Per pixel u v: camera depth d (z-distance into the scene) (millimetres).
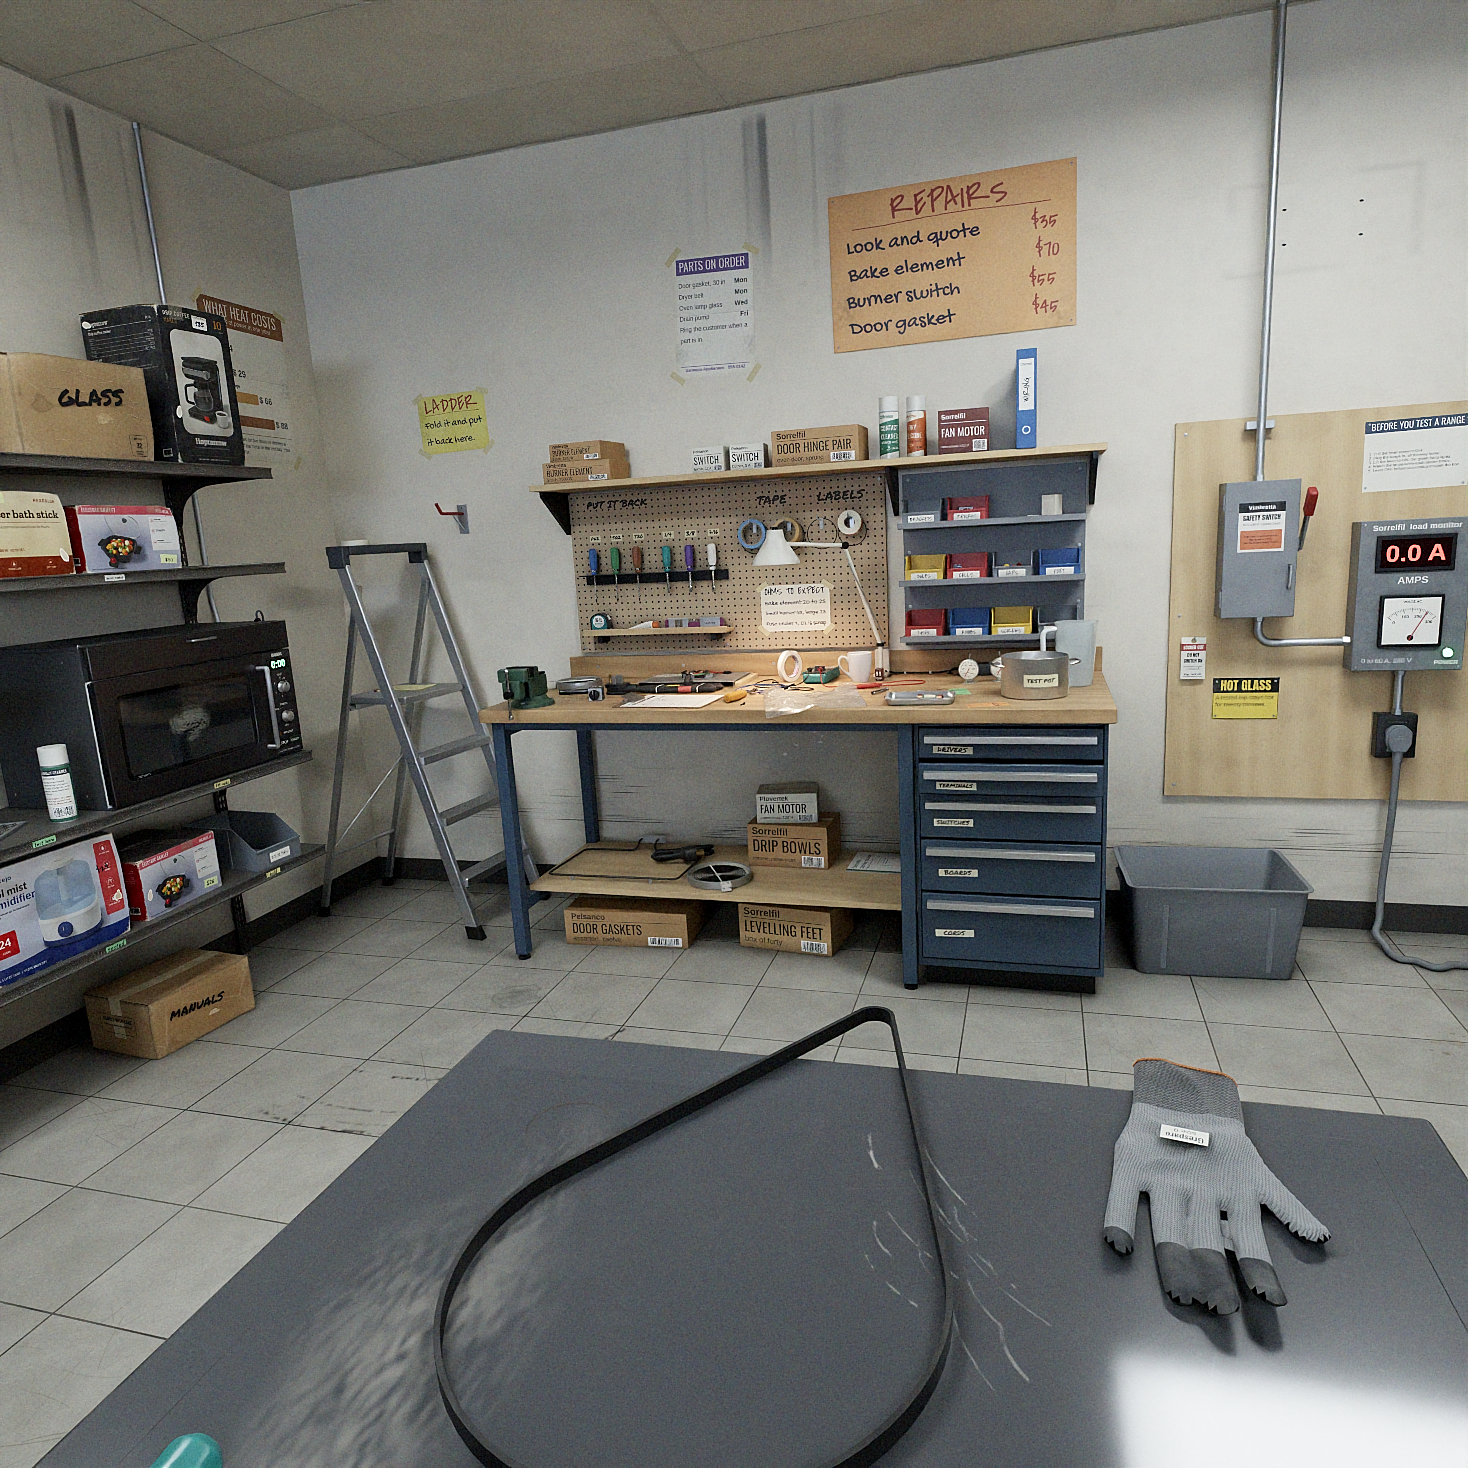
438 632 4188
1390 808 3211
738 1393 528
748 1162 722
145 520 2849
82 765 2744
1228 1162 675
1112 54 3089
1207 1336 548
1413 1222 628
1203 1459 477
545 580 4000
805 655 3727
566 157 3628
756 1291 599
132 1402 547
